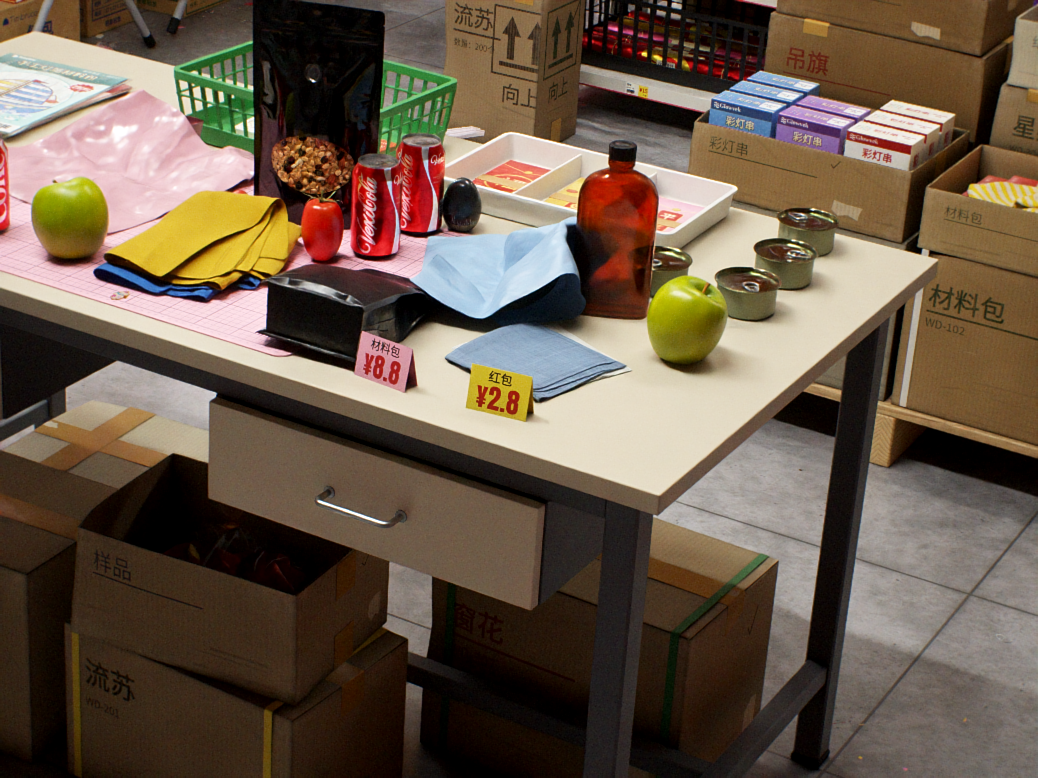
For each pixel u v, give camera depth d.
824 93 4.284
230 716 2.933
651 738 3.042
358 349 2.579
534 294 2.807
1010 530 3.952
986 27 4.096
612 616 2.493
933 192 3.918
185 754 3.005
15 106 3.256
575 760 3.125
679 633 2.961
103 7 6.147
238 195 2.891
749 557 3.155
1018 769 3.302
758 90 4.167
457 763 3.230
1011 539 3.923
